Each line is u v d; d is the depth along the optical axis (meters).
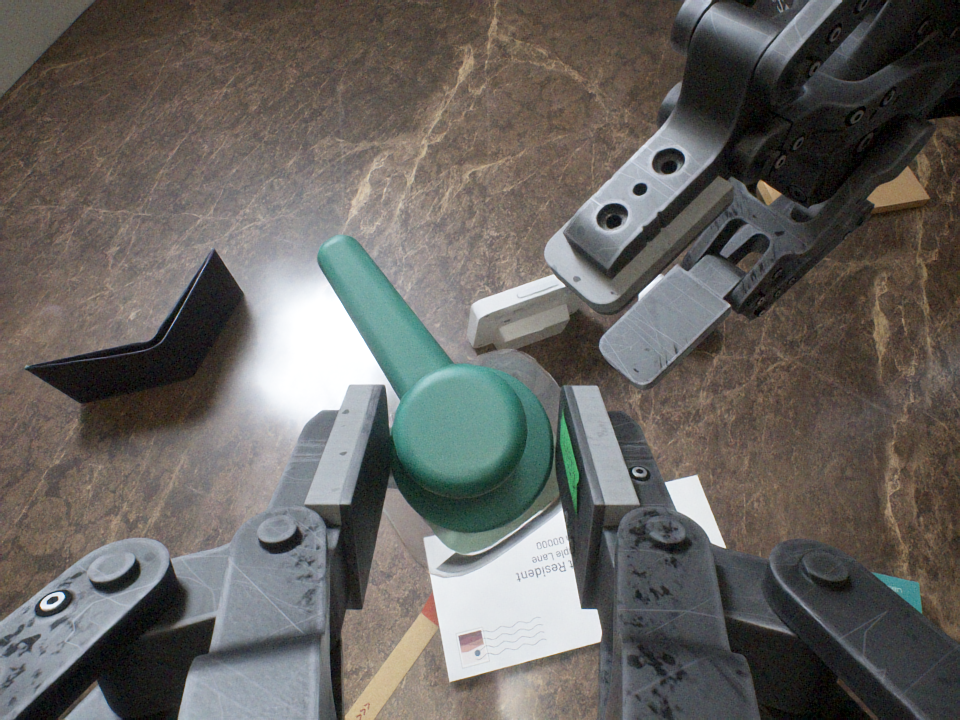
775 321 0.589
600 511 0.087
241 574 0.073
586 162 0.682
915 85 0.133
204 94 0.725
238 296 0.587
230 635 0.065
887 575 0.483
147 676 0.073
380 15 0.796
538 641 0.451
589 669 0.451
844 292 0.606
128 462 0.519
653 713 0.053
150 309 0.588
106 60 0.751
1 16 0.694
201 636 0.074
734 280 0.185
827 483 0.517
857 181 0.164
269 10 0.798
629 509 0.086
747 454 0.528
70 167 0.670
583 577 0.094
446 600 0.461
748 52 0.105
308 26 0.784
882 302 0.601
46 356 0.564
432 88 0.734
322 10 0.799
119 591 0.070
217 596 0.076
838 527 0.500
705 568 0.074
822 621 0.068
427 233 0.634
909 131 0.156
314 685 0.055
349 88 0.732
